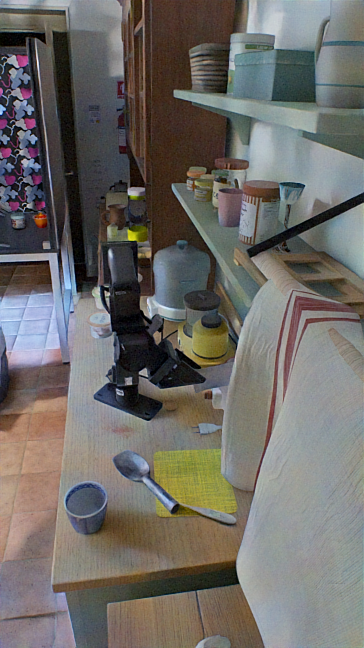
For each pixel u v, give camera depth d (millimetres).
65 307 3105
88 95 3398
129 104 2264
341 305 326
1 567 1674
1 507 1906
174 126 1503
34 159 2931
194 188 1402
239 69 833
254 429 465
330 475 272
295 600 339
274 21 1120
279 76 700
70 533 842
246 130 1354
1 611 1529
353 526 247
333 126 473
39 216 2750
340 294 764
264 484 380
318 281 778
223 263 891
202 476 973
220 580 841
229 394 465
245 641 702
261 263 412
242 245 976
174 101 1464
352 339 283
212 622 727
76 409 1160
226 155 1644
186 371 928
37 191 3038
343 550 255
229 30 1384
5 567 1670
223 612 741
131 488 941
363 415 242
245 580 432
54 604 1557
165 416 1147
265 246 423
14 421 2387
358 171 788
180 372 927
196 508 889
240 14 1385
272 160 1194
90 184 3739
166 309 1560
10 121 2792
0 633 1465
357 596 239
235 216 1076
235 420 474
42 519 1862
